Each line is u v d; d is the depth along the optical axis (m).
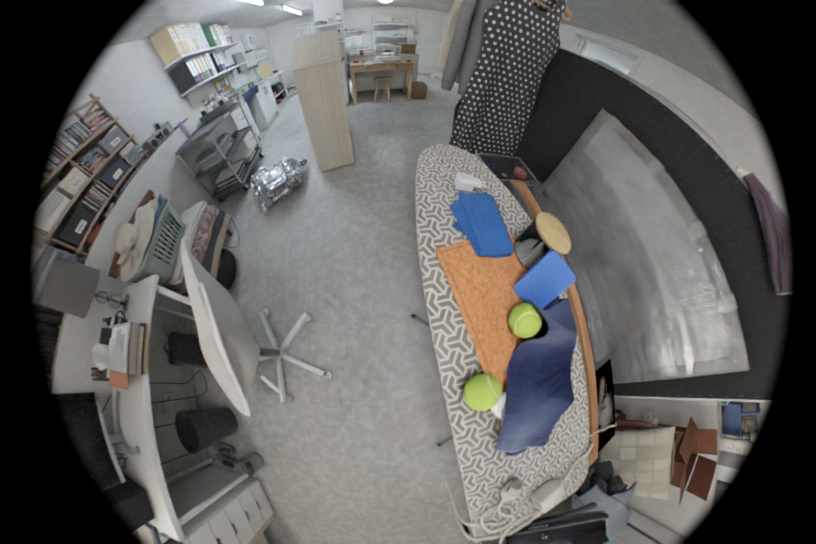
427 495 0.725
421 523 0.601
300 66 0.653
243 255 1.262
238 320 0.437
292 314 1.141
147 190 0.469
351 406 0.967
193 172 0.928
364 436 0.896
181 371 0.697
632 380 0.374
